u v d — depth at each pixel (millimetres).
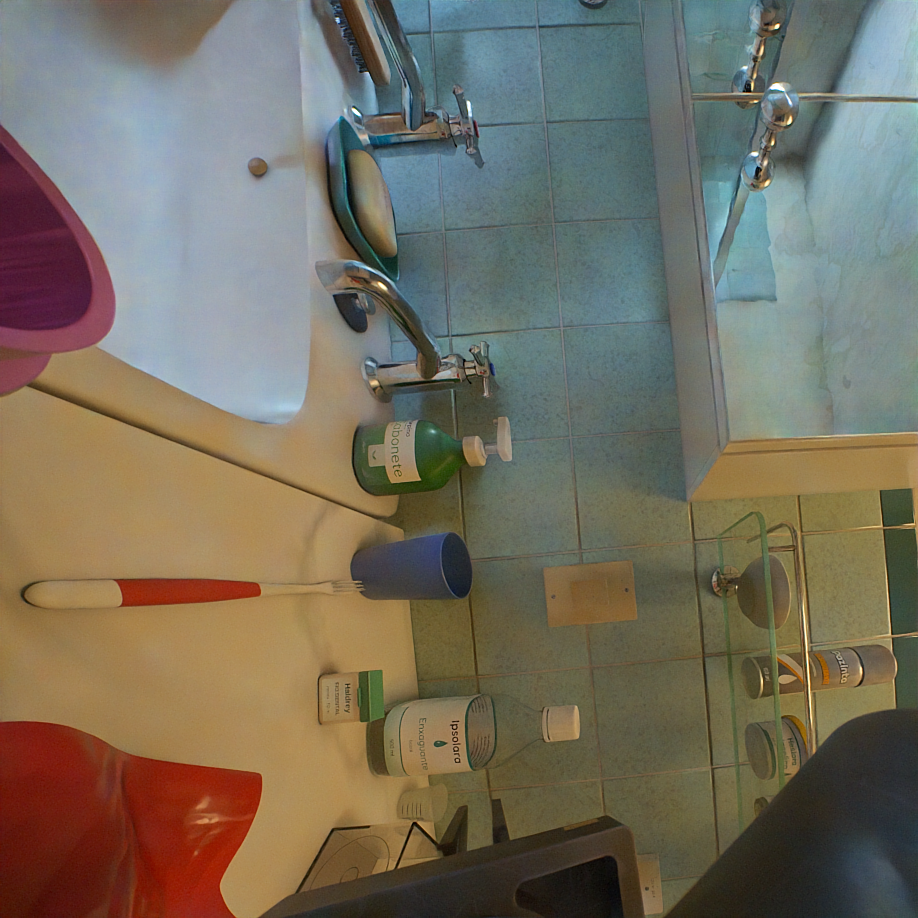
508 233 414
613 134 417
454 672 419
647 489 425
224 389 271
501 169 413
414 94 333
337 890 81
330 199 315
